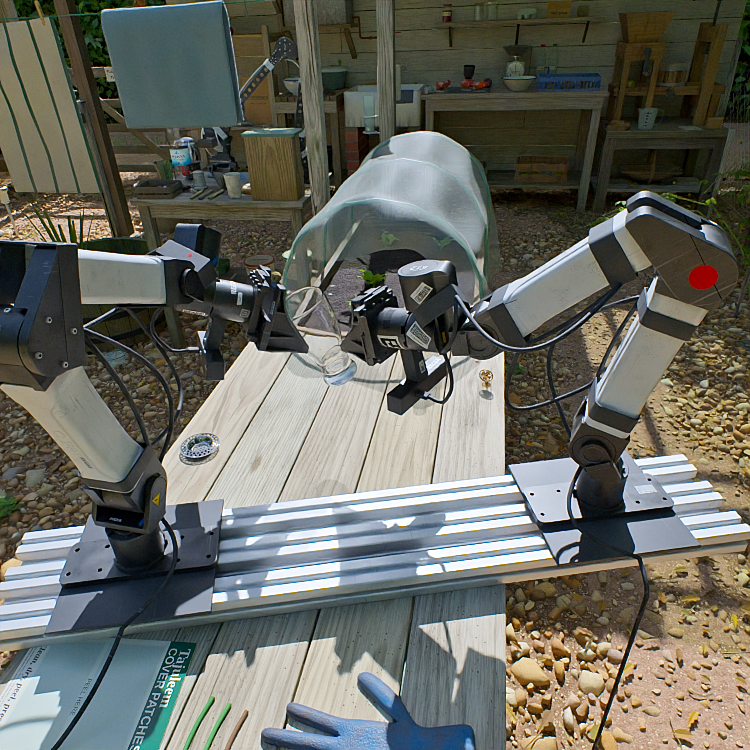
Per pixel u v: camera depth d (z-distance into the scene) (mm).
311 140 2027
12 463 2224
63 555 827
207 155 5469
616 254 619
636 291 3284
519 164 4535
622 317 3032
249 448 1044
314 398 1171
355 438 1056
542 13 4398
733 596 1606
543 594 1634
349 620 741
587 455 756
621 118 4588
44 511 1988
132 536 724
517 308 698
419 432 1063
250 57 4960
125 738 628
